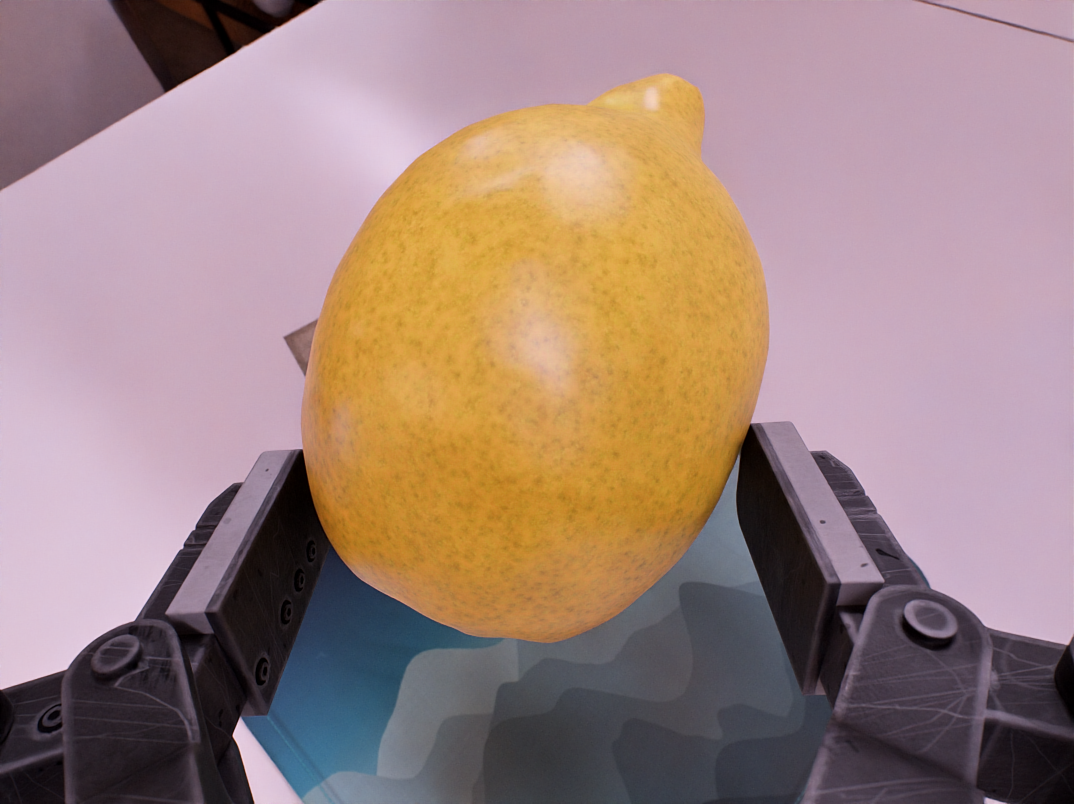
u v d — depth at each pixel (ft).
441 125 1.777
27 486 1.292
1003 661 0.239
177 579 0.305
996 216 1.389
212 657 0.275
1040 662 0.237
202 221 1.671
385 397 0.277
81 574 1.176
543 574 0.288
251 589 0.300
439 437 0.269
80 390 1.411
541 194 0.277
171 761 0.197
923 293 1.303
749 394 0.318
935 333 1.250
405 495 0.281
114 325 1.505
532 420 0.263
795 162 1.546
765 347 0.327
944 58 1.693
